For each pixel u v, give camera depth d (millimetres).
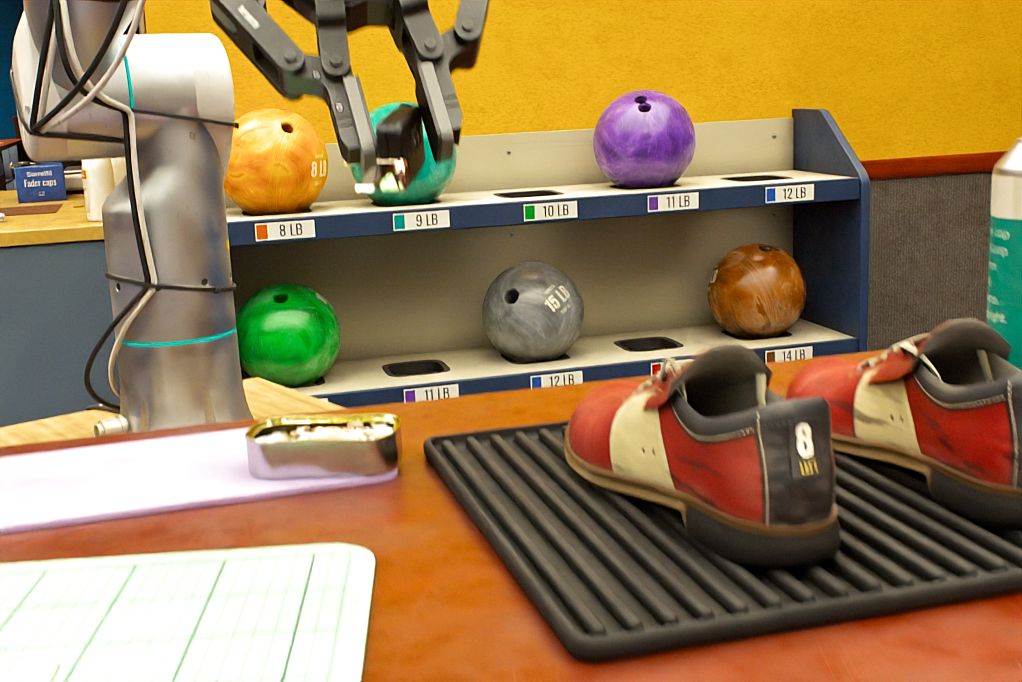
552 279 2591
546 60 2730
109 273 1276
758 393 708
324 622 620
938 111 3007
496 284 2618
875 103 2958
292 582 672
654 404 721
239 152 2366
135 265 1249
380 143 507
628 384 854
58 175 3198
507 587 660
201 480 850
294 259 2653
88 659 591
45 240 2557
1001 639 577
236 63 2561
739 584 635
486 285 2776
